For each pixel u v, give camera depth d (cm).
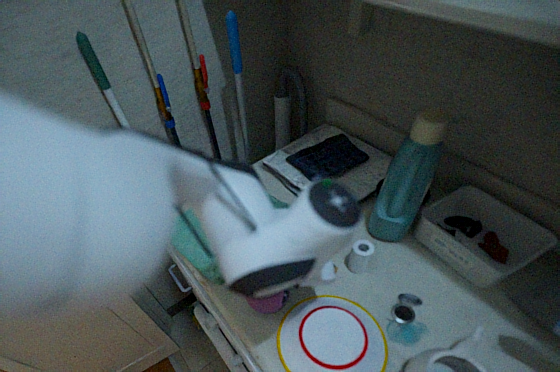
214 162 33.9
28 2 61.0
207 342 160.1
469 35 58.7
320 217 31.5
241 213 34.4
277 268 33.1
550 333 56.6
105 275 14.9
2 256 11.0
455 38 60.8
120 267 15.3
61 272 13.0
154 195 17.4
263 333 65.1
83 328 108.0
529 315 58.9
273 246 32.8
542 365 53.9
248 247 33.2
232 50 74.3
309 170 81.9
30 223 11.4
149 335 135.1
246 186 35.9
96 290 15.2
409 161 58.6
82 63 72.4
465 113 66.6
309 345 57.3
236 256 33.7
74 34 68.1
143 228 15.9
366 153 85.1
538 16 30.1
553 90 53.1
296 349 58.8
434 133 55.5
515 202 66.1
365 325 58.9
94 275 14.4
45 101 73.3
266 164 90.5
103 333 116.1
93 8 67.0
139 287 18.1
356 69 83.3
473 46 59.1
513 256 65.7
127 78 79.8
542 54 51.8
